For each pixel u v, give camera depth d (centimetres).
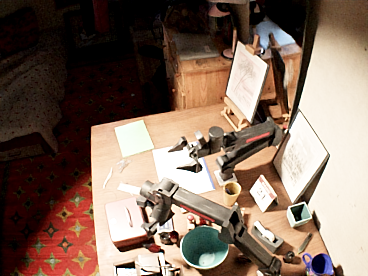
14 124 220.4
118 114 286.1
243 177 139.9
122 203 124.2
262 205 125.4
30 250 183.4
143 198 105.5
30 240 189.6
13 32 302.1
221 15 156.4
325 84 98.7
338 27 82.0
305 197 128.2
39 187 226.0
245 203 129.6
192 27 181.7
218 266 108.8
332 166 102.5
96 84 324.1
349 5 72.3
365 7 65.0
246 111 152.3
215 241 112.6
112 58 362.5
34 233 194.4
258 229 115.4
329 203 106.8
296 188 124.4
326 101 100.3
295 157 125.5
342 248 96.6
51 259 179.7
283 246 112.4
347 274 91.1
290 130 129.1
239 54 147.0
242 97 153.1
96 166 148.2
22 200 215.8
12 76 275.6
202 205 87.6
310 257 97.8
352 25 74.3
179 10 195.1
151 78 260.8
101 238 119.3
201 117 170.7
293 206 116.9
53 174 235.8
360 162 84.0
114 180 141.7
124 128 165.6
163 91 268.5
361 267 81.6
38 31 351.4
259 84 137.2
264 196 124.3
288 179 130.8
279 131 125.4
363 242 82.1
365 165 81.2
